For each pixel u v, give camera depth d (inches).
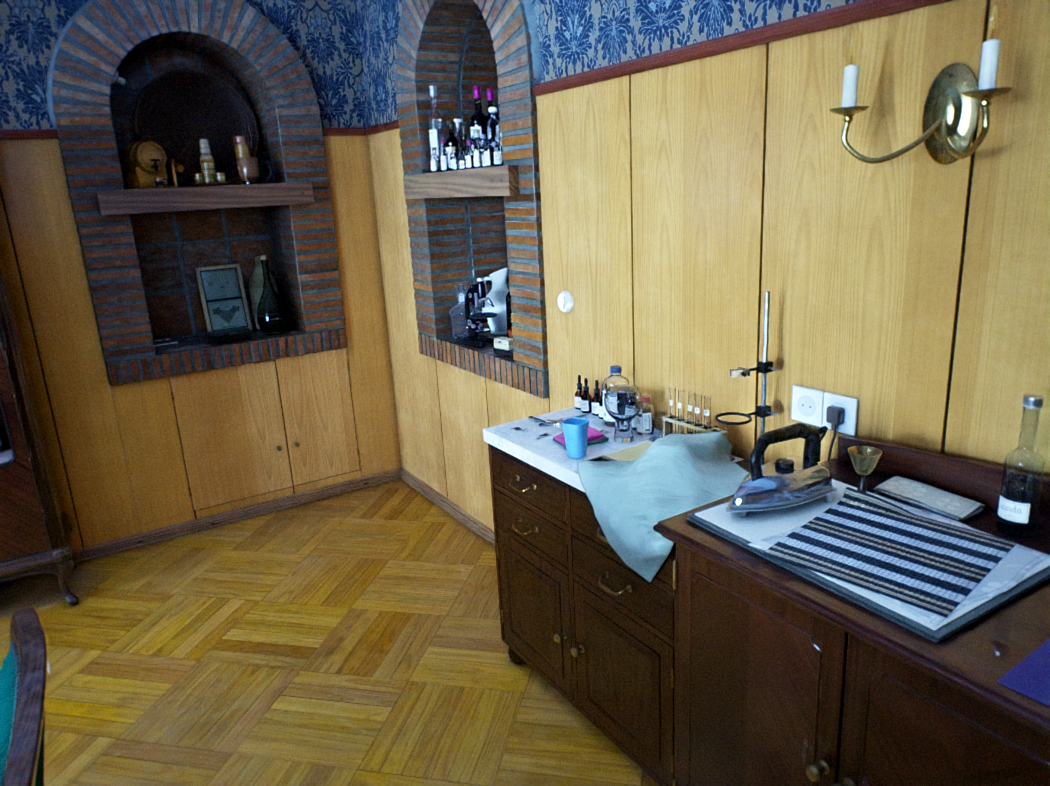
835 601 44.87
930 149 55.73
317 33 138.15
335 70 141.16
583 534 77.17
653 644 70.27
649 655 71.08
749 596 50.69
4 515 110.48
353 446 157.53
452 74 125.89
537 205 100.48
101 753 86.12
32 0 115.06
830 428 67.71
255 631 108.86
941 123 53.72
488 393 123.50
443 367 136.52
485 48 125.91
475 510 136.38
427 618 109.84
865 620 42.83
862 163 60.78
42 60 117.18
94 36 118.89
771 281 70.67
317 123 139.84
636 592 71.02
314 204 142.46
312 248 143.89
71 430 128.84
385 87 136.78
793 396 70.54
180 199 128.55
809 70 63.23
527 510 86.21
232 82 144.90
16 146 117.01
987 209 53.44
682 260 80.06
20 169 117.85
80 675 100.74
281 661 101.47
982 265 54.44
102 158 122.67
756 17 67.48
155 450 136.75
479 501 134.22
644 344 87.89
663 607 67.90
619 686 76.42
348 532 139.24
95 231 124.17
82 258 124.70
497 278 132.21
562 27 90.85
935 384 59.07
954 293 56.51
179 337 148.98
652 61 77.69
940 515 54.71
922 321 59.01
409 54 123.17
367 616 111.19
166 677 99.34
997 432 55.75
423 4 116.05
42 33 116.52
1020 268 52.34
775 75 66.12
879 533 51.53
